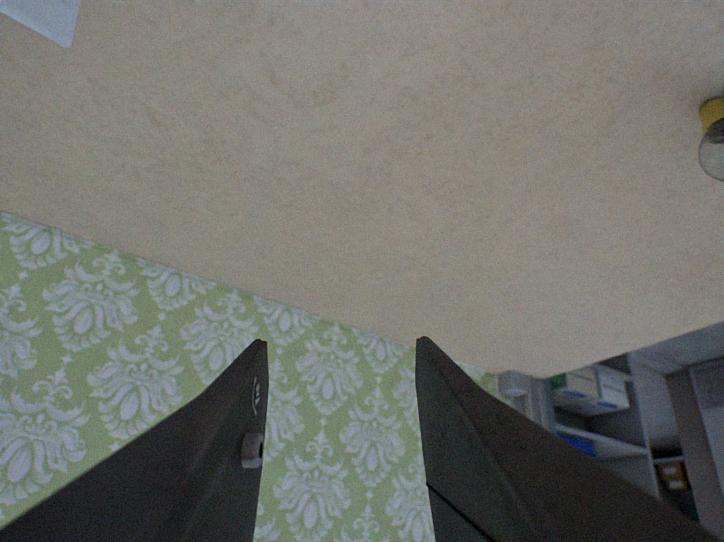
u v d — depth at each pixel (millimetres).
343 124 394
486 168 420
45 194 521
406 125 388
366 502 624
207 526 63
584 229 477
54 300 546
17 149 460
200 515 60
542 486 54
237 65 355
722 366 2353
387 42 327
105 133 430
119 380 543
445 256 545
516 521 52
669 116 352
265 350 103
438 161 419
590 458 59
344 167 438
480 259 543
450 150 406
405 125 388
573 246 504
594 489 53
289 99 377
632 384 1764
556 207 454
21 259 547
